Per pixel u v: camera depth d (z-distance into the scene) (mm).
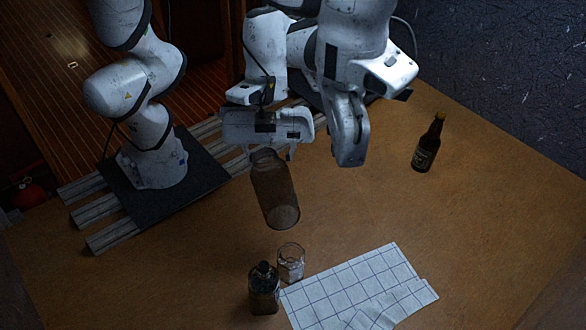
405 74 494
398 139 1442
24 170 1451
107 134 2501
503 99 1452
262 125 797
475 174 1350
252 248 1115
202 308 995
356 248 1134
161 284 1030
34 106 2632
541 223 1230
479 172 1357
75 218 1099
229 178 1218
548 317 682
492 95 1477
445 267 1110
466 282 1084
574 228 1225
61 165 2315
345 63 492
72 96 2720
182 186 1186
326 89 560
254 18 778
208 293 1022
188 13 2712
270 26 780
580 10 1152
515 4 1277
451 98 1619
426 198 1269
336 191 1267
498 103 1474
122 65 920
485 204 1267
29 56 2991
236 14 1783
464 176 1341
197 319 977
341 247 1133
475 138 1470
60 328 944
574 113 1290
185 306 996
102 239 1061
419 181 1315
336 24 468
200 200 1213
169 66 970
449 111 1565
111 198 1159
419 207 1244
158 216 1112
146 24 857
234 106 880
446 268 1109
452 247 1155
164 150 1102
